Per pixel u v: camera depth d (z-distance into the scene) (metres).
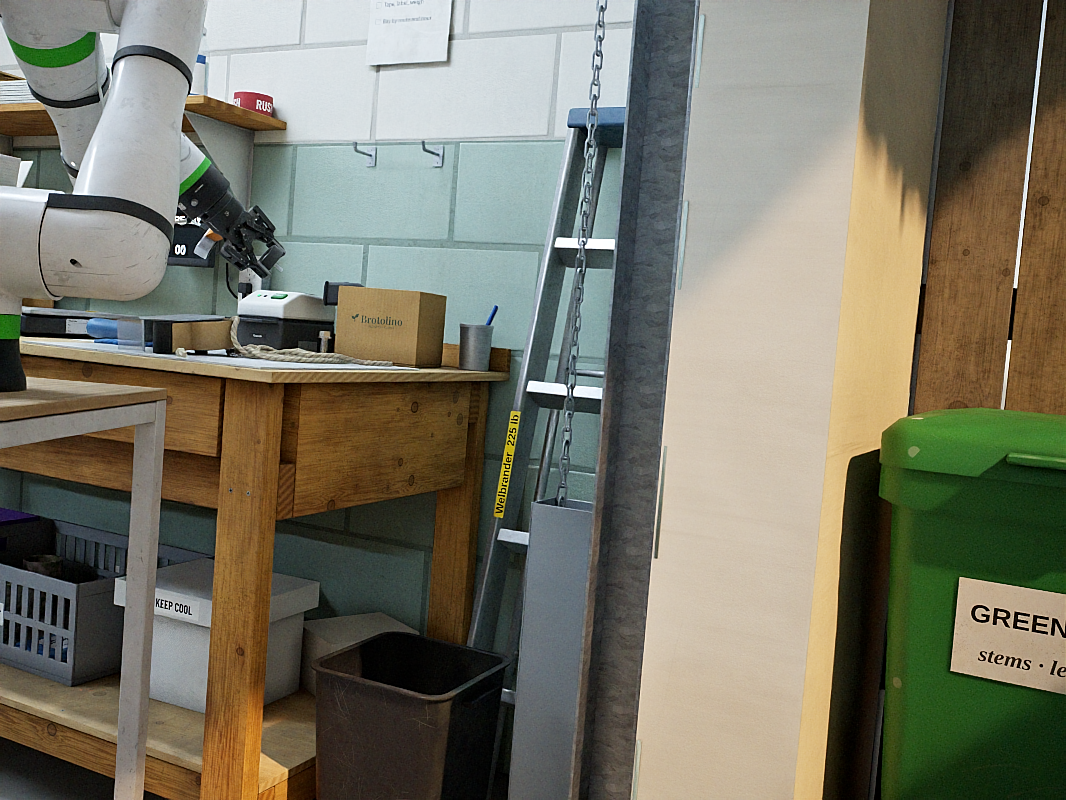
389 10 2.300
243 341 2.228
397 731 1.546
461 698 1.576
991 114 1.760
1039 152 1.728
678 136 1.331
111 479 1.764
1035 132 1.730
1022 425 1.248
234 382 1.586
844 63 1.168
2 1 1.391
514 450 1.916
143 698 1.514
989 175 1.763
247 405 1.575
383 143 2.323
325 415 1.684
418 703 1.526
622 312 1.344
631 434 1.367
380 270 2.331
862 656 1.620
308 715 1.925
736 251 1.228
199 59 2.277
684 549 1.263
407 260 2.298
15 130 2.767
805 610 1.197
